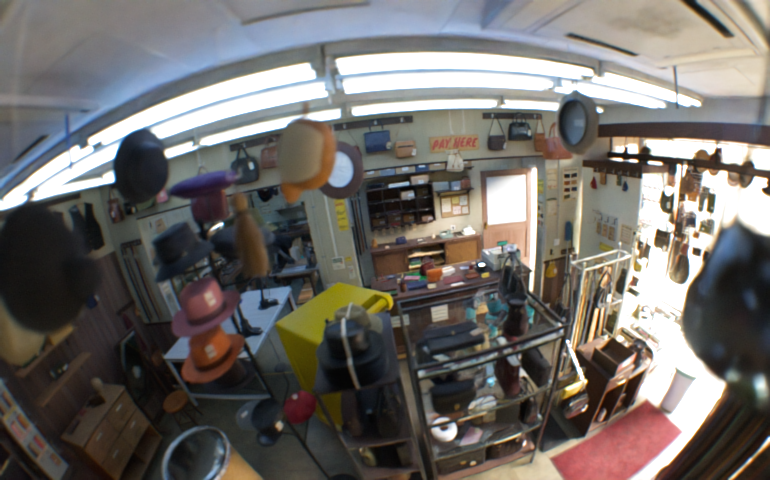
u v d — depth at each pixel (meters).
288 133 0.614
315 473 1.762
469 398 1.324
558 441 1.895
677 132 1.692
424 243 4.766
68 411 0.770
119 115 0.609
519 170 4.840
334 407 2.090
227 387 1.036
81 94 0.355
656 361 2.068
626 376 1.693
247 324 2.565
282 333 1.933
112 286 1.840
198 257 0.712
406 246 4.699
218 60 0.647
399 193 4.564
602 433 1.854
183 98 0.704
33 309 0.118
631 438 1.699
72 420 0.772
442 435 1.542
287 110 1.676
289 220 6.505
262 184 2.304
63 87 0.262
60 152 0.515
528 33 0.762
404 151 2.447
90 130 0.565
